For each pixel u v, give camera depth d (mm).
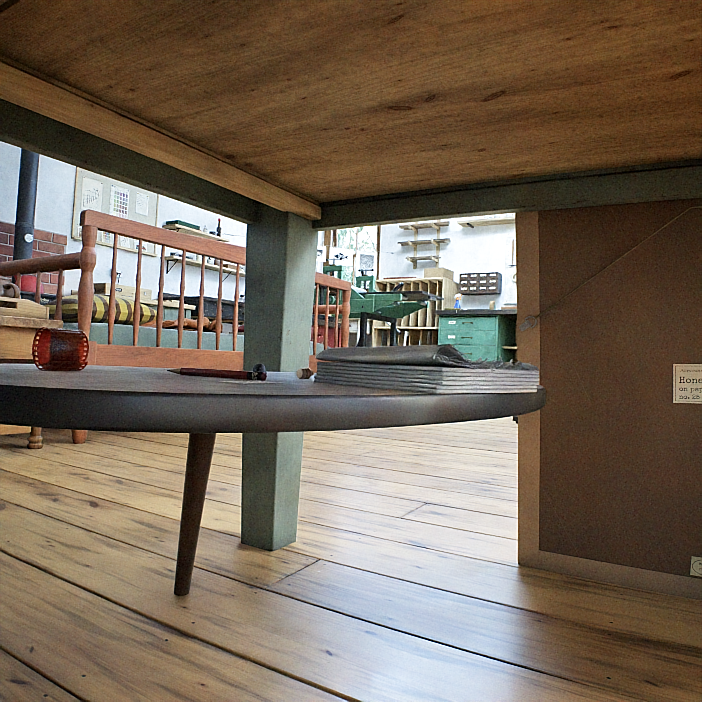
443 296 6104
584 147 658
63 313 2102
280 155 736
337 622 680
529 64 481
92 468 1497
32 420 288
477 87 528
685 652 617
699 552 758
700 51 438
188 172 725
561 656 609
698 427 736
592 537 833
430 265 6753
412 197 866
